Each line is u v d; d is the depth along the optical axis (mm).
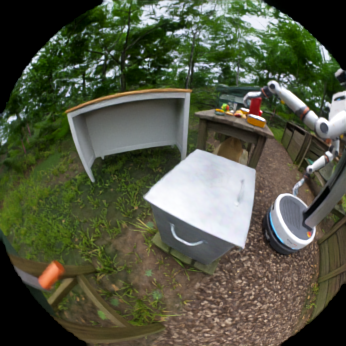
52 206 776
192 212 340
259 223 870
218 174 487
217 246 337
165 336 208
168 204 359
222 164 550
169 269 603
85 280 272
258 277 507
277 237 628
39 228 502
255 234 791
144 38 5326
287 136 2493
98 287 393
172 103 1201
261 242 726
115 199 1016
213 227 302
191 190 410
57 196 902
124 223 803
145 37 5368
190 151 1809
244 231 288
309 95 2619
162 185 422
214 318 320
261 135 523
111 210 915
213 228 300
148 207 986
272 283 435
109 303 327
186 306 404
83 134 929
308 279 306
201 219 322
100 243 662
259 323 200
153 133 1375
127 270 555
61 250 458
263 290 413
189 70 6725
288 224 565
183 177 461
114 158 1591
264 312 264
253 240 751
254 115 617
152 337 188
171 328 266
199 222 315
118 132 1207
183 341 180
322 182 866
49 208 740
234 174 494
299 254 542
